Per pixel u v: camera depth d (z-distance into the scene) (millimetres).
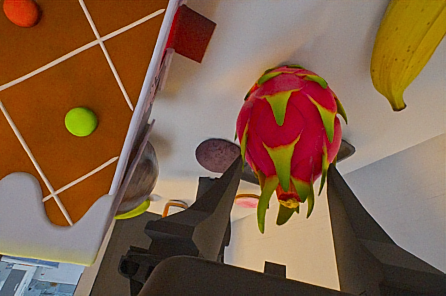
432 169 272
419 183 280
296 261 424
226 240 365
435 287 77
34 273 4241
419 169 284
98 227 89
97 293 1362
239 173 163
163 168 422
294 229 456
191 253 116
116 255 1501
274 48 194
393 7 137
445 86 204
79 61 82
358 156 313
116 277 1447
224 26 183
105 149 88
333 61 197
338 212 129
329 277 352
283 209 171
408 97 220
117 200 119
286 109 153
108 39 84
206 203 133
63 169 85
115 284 1429
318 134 154
